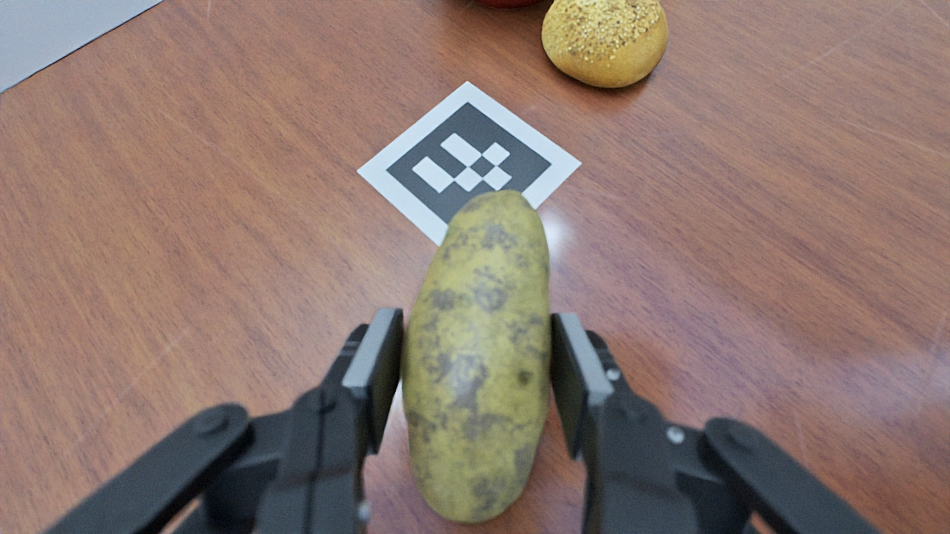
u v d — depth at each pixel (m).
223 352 0.182
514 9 0.258
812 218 0.195
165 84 0.247
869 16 0.244
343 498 0.051
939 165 0.204
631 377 0.171
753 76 0.230
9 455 0.170
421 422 0.100
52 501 0.162
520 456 0.098
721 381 0.169
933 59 0.229
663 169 0.209
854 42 0.237
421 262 0.195
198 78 0.248
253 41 0.258
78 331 0.189
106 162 0.226
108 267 0.201
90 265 0.202
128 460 0.167
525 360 0.100
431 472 0.098
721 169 0.208
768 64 0.233
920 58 0.230
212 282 0.196
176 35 0.263
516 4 0.251
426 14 0.261
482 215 0.115
